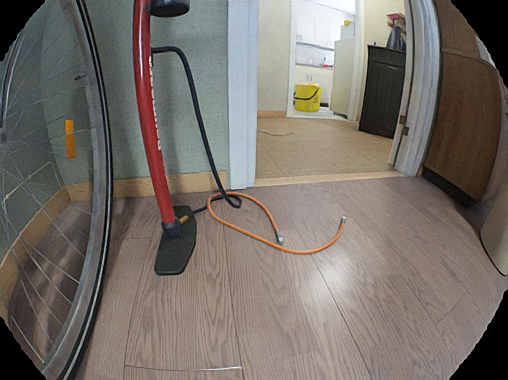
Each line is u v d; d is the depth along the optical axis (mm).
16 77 215
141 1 198
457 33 301
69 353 138
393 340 220
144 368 195
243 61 480
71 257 366
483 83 297
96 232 331
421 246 411
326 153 1061
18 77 226
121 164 576
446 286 279
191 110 538
